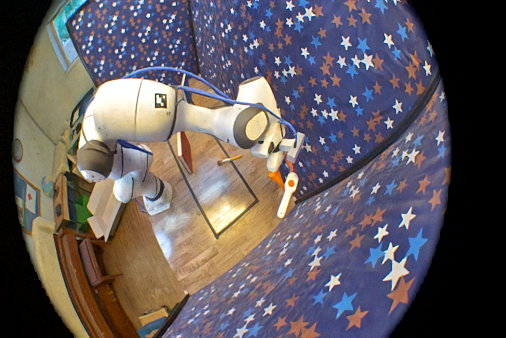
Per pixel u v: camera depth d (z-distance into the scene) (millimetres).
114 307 688
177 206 786
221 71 863
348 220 210
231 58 692
